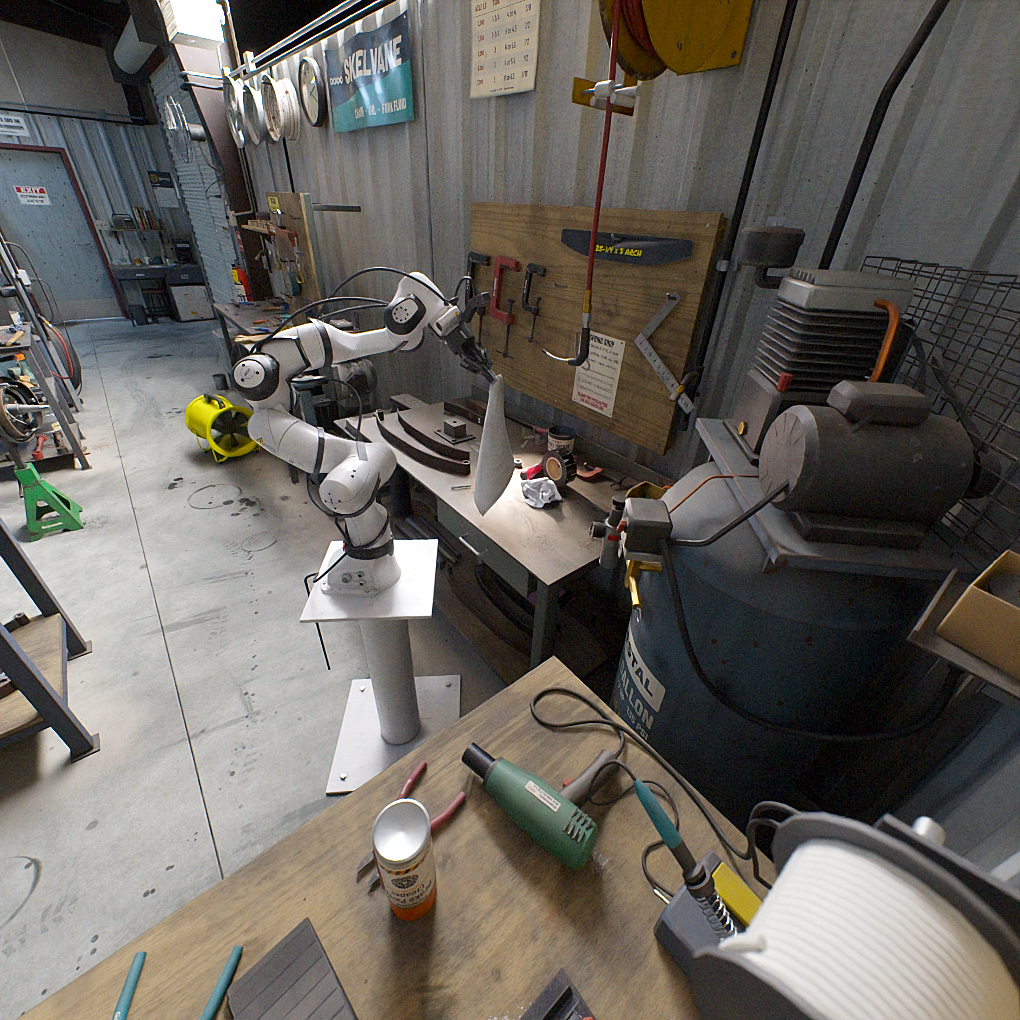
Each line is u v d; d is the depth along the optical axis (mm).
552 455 1644
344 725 1776
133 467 3362
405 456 1836
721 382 1423
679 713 1028
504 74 1661
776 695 880
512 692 920
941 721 1182
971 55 867
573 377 1832
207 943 594
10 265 3507
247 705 1841
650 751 824
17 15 5374
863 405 638
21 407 2399
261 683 1927
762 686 878
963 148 911
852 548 707
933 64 901
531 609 1967
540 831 669
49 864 1384
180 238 7112
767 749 970
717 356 1393
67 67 5840
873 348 822
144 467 3369
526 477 1676
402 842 535
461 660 2069
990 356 973
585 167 1561
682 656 965
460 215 2100
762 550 809
